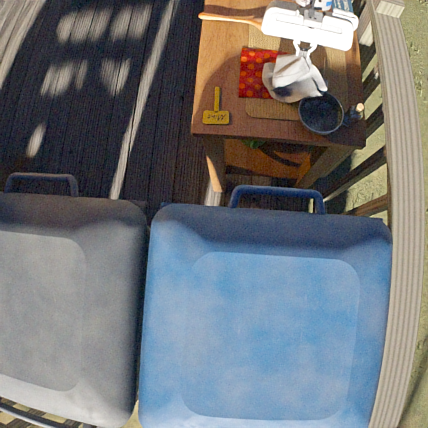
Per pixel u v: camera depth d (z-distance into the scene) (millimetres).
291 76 803
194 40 1847
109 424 629
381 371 666
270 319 609
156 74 1829
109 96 1829
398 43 767
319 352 595
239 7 928
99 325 632
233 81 894
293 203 1692
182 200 1727
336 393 582
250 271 623
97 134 1801
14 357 622
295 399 585
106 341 630
